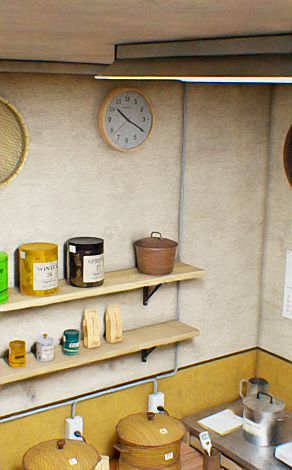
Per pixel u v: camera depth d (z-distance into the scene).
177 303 3.652
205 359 3.868
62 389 3.335
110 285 3.135
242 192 3.810
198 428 3.713
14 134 2.946
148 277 3.283
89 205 3.242
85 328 3.238
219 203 3.724
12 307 2.847
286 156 3.726
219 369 3.947
